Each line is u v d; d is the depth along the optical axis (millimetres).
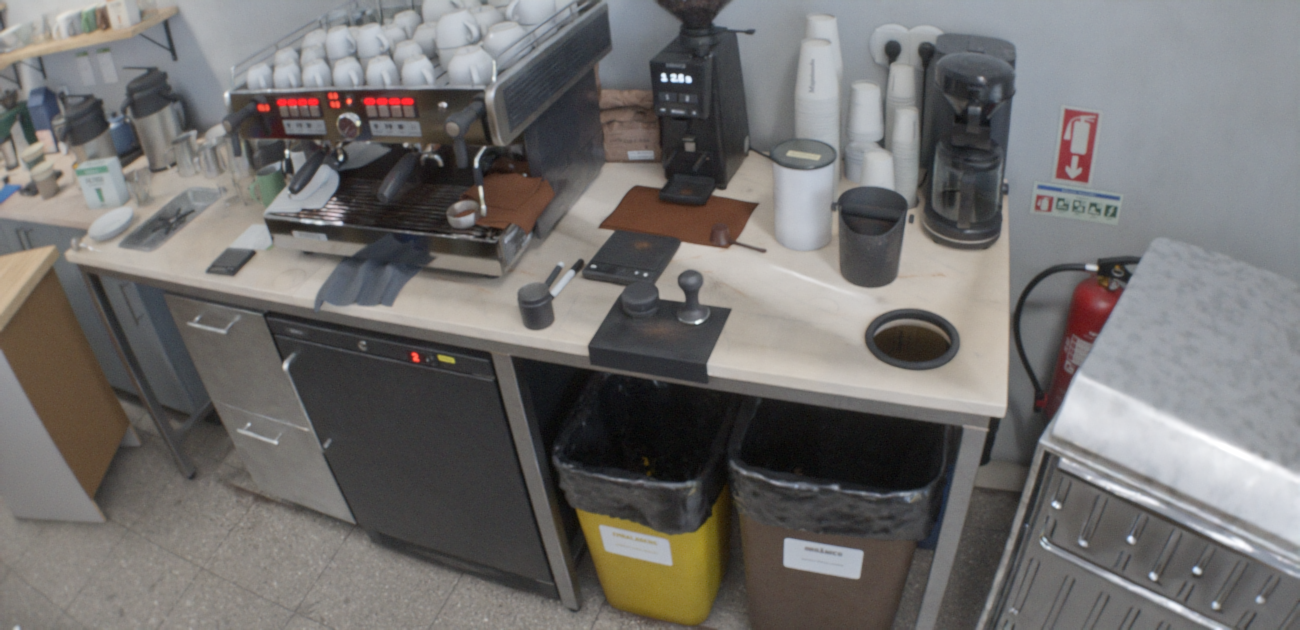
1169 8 1488
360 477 2026
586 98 1799
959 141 1527
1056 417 1228
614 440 2048
